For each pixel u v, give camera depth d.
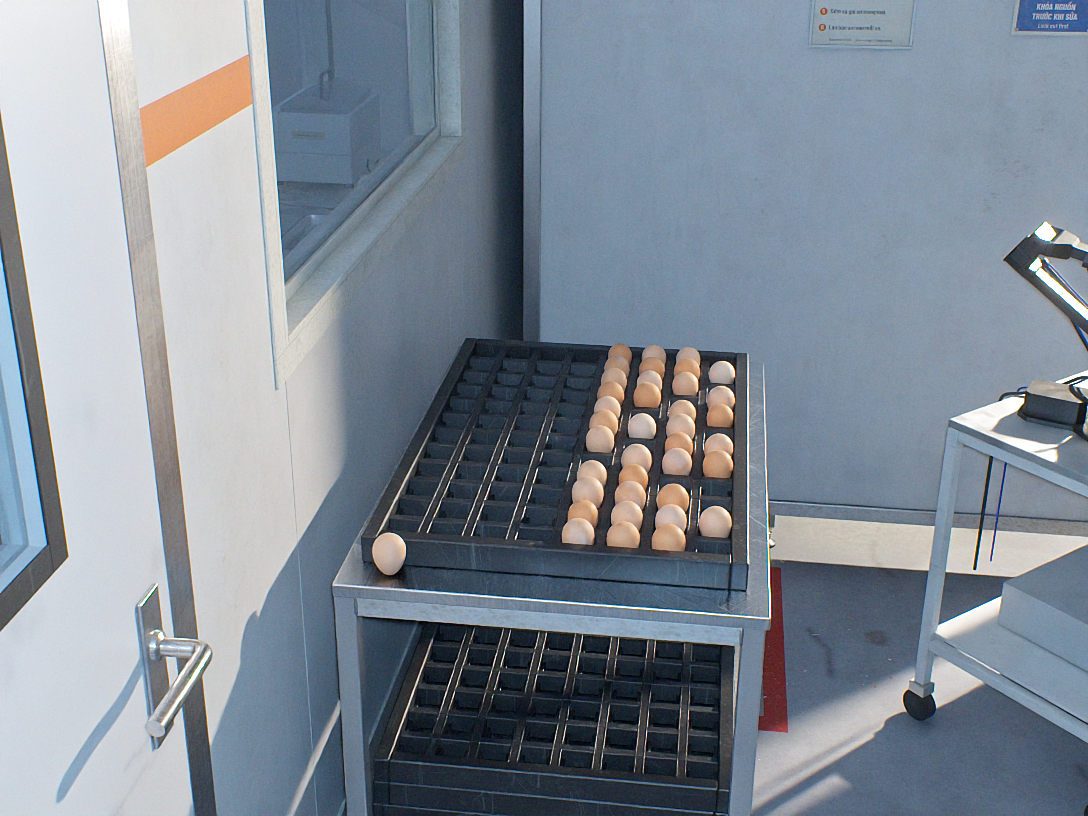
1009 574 3.518
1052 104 3.062
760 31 3.081
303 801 1.983
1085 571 2.903
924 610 2.860
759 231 3.261
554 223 3.320
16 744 1.117
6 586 1.083
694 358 2.402
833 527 3.737
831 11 3.033
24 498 1.137
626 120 3.199
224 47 1.499
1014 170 3.128
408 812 2.004
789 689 3.053
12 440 1.116
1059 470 2.508
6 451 1.121
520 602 1.766
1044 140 3.094
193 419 1.472
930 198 3.178
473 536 1.829
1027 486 3.427
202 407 1.495
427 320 2.628
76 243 1.166
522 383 2.335
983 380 3.333
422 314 2.580
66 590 1.186
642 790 1.933
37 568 1.126
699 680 2.208
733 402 2.239
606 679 2.167
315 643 1.993
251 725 1.728
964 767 2.814
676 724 2.087
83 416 1.197
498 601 1.770
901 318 3.299
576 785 1.944
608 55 3.146
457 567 1.828
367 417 2.214
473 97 2.964
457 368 2.372
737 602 1.758
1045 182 3.130
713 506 1.866
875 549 3.629
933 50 3.049
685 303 3.356
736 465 2.031
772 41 3.087
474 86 2.968
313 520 1.944
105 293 1.226
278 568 1.797
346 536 2.129
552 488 1.977
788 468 3.494
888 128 3.128
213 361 1.520
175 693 1.286
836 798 2.722
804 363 3.377
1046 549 3.637
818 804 2.705
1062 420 2.657
